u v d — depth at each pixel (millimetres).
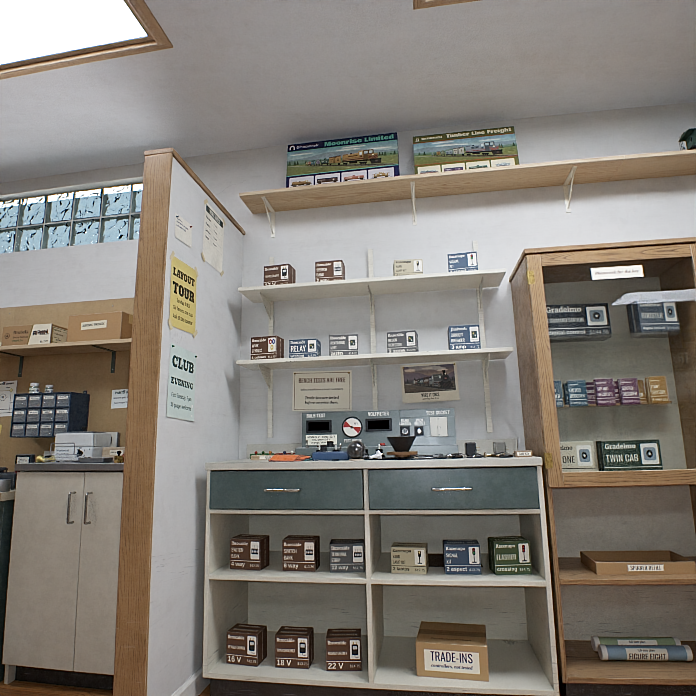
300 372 2465
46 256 2874
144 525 1627
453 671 1744
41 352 2637
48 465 2051
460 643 1767
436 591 2159
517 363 2318
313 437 2317
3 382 2715
